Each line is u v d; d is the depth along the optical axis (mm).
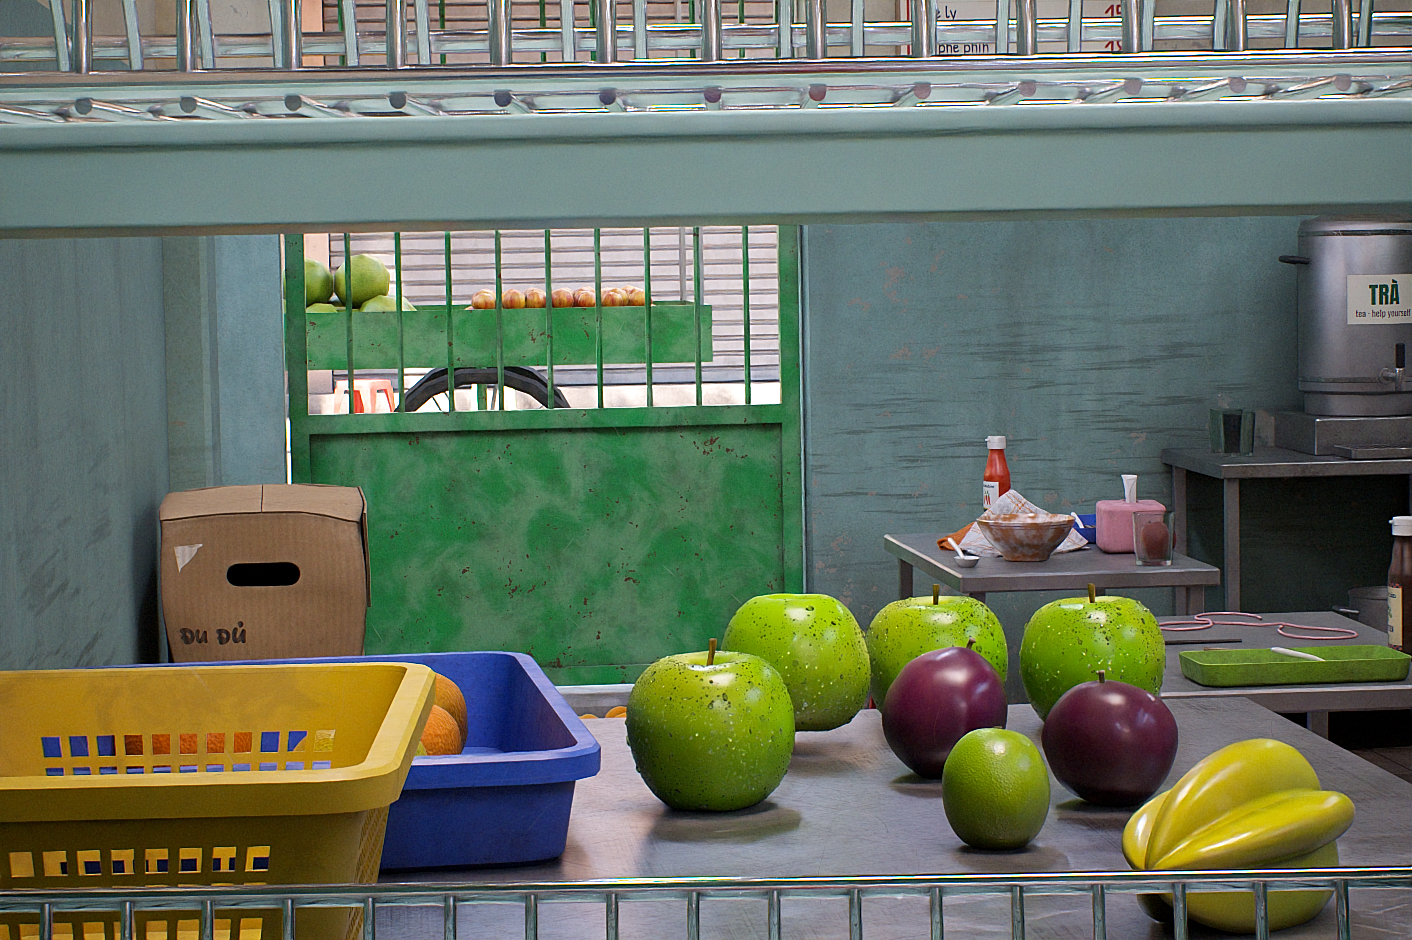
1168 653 4195
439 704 1524
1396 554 4077
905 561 5913
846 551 6651
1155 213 617
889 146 508
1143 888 779
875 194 509
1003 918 1199
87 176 509
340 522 3152
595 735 1663
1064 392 6674
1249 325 6705
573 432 6683
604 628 6719
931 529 6666
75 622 2557
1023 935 776
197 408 3690
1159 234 6672
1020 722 1681
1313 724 4589
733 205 509
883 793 1474
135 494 3191
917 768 1505
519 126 506
